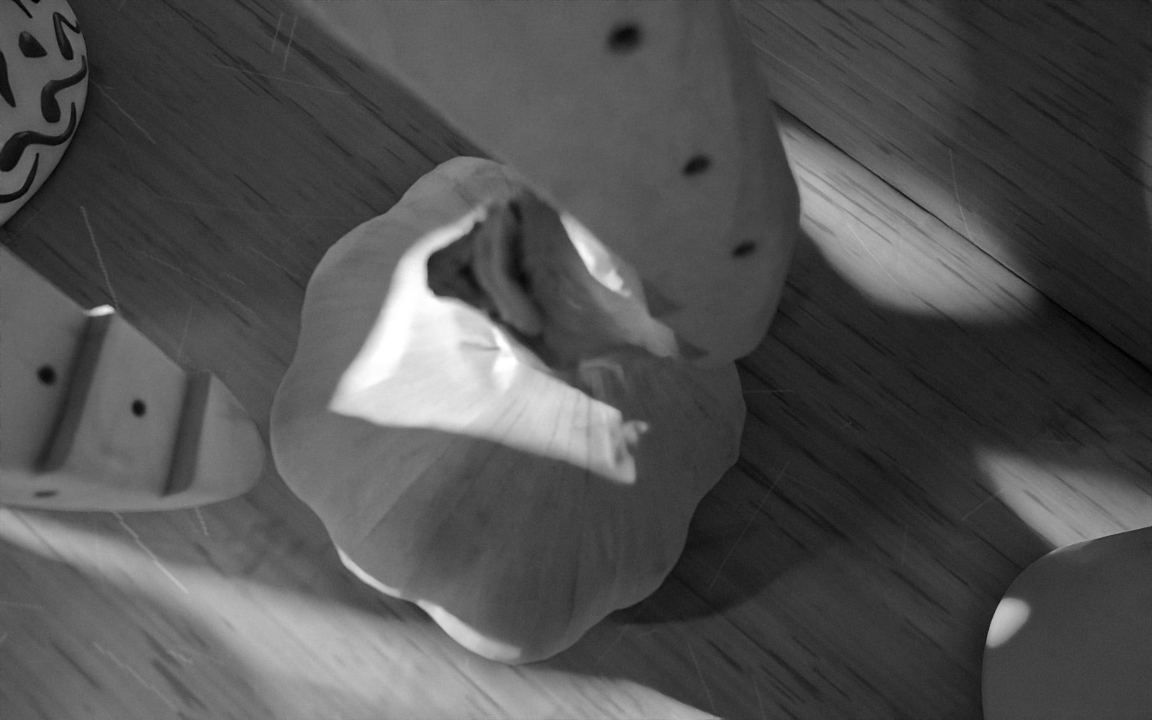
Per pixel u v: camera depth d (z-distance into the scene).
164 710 0.087
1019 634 0.097
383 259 0.074
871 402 0.124
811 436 0.119
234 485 0.064
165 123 0.121
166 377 0.062
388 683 0.093
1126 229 0.119
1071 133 0.113
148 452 0.058
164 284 0.110
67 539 0.093
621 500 0.071
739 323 0.057
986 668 0.103
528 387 0.070
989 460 0.124
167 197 0.116
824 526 0.113
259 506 0.099
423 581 0.070
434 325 0.070
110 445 0.054
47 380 0.053
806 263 0.134
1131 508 0.125
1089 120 0.109
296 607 0.095
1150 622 0.075
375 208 0.122
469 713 0.093
